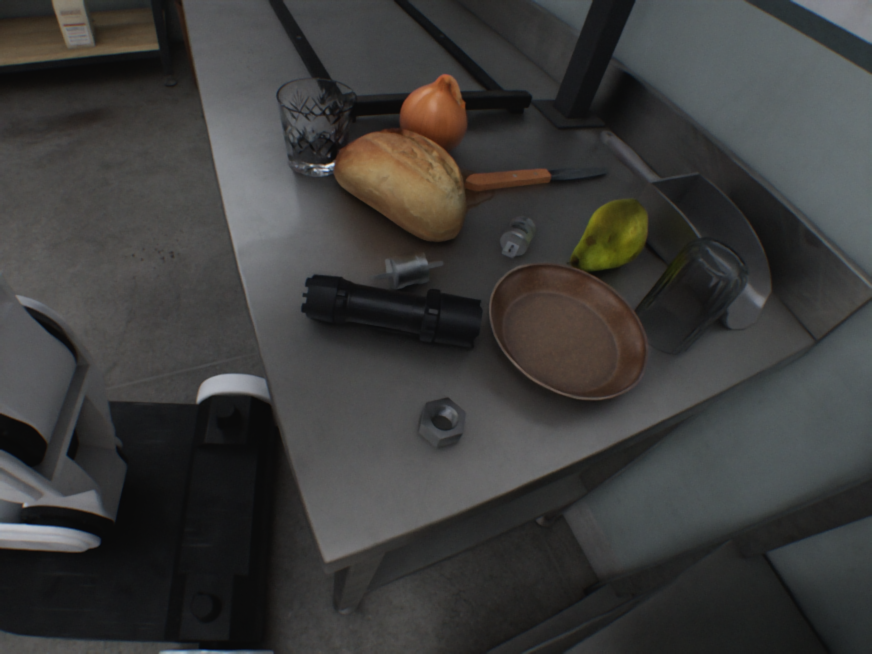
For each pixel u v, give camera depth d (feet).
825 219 1.557
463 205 1.485
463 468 1.106
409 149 1.407
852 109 1.386
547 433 1.201
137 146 5.592
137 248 4.587
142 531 2.580
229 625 2.268
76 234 4.559
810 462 1.782
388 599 3.095
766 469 1.984
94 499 1.981
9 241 4.346
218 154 1.670
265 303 1.298
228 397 3.073
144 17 6.584
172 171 5.395
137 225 4.778
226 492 2.761
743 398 2.042
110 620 2.258
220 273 4.577
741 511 2.144
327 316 1.224
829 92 1.436
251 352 4.104
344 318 1.236
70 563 2.382
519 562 3.394
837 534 1.709
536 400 1.257
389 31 2.651
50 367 1.497
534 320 1.410
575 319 1.443
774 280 1.734
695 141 1.911
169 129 5.908
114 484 2.309
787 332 1.621
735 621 1.803
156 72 6.796
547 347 1.356
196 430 2.984
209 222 4.976
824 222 1.563
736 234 1.705
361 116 1.981
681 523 2.533
